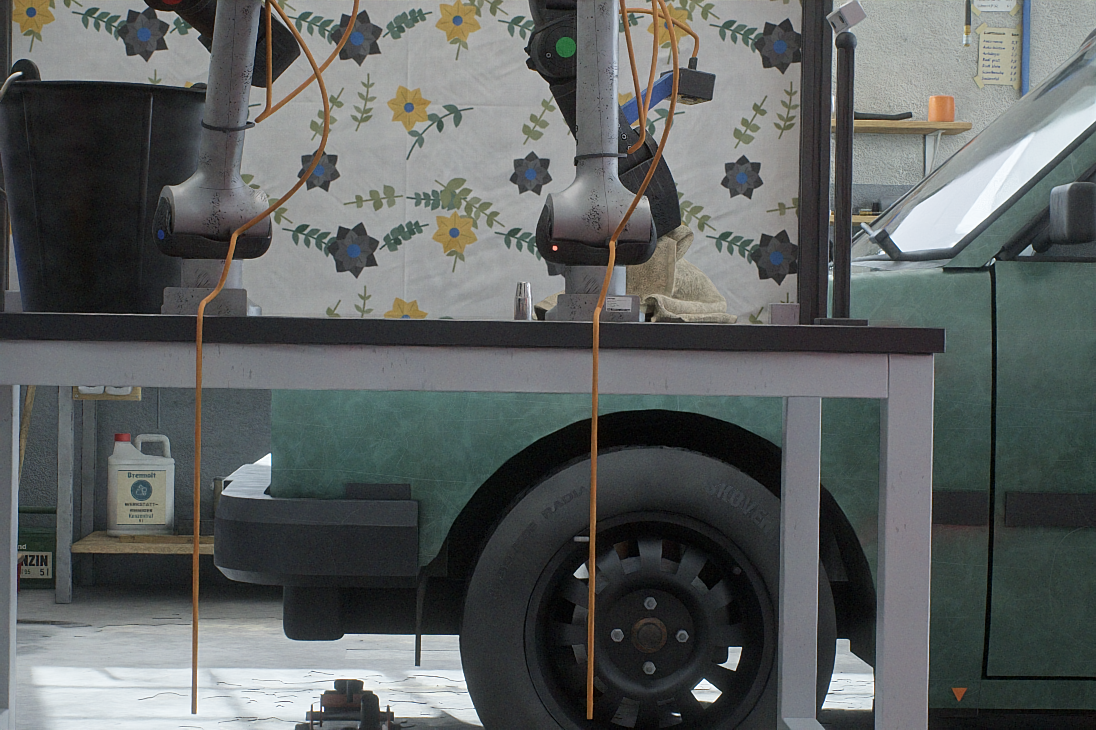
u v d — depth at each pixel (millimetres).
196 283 2636
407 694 5235
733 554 3861
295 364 2612
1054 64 7551
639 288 2935
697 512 3842
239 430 7435
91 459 7341
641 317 2657
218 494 7234
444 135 3533
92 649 5880
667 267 2919
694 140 3543
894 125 7304
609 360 2621
